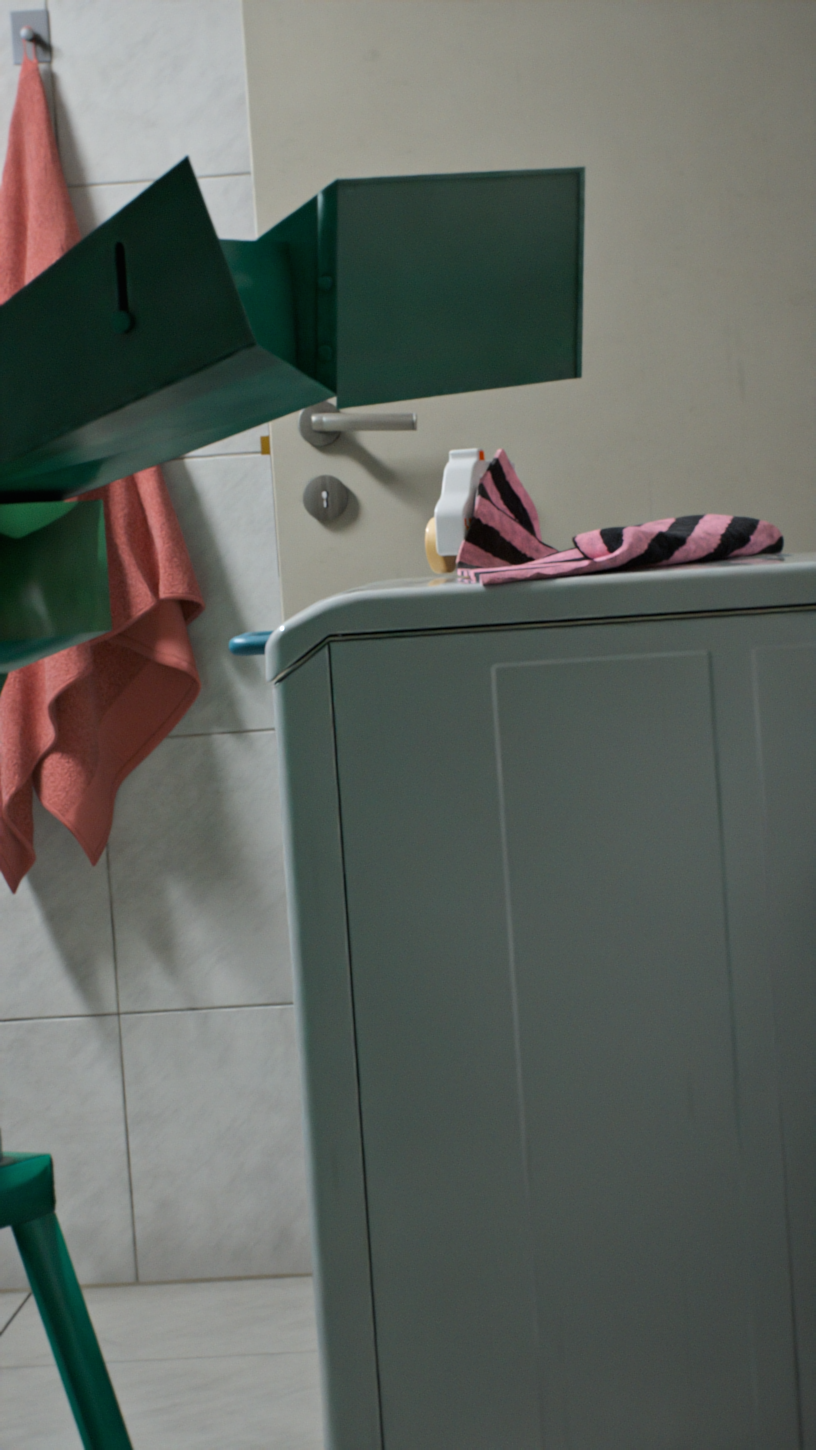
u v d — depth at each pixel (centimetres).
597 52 420.5
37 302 225.5
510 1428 307.1
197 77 436.4
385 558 422.2
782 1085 304.4
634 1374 306.5
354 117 419.4
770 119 422.0
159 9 436.2
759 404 423.6
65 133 437.7
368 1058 305.9
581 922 304.6
